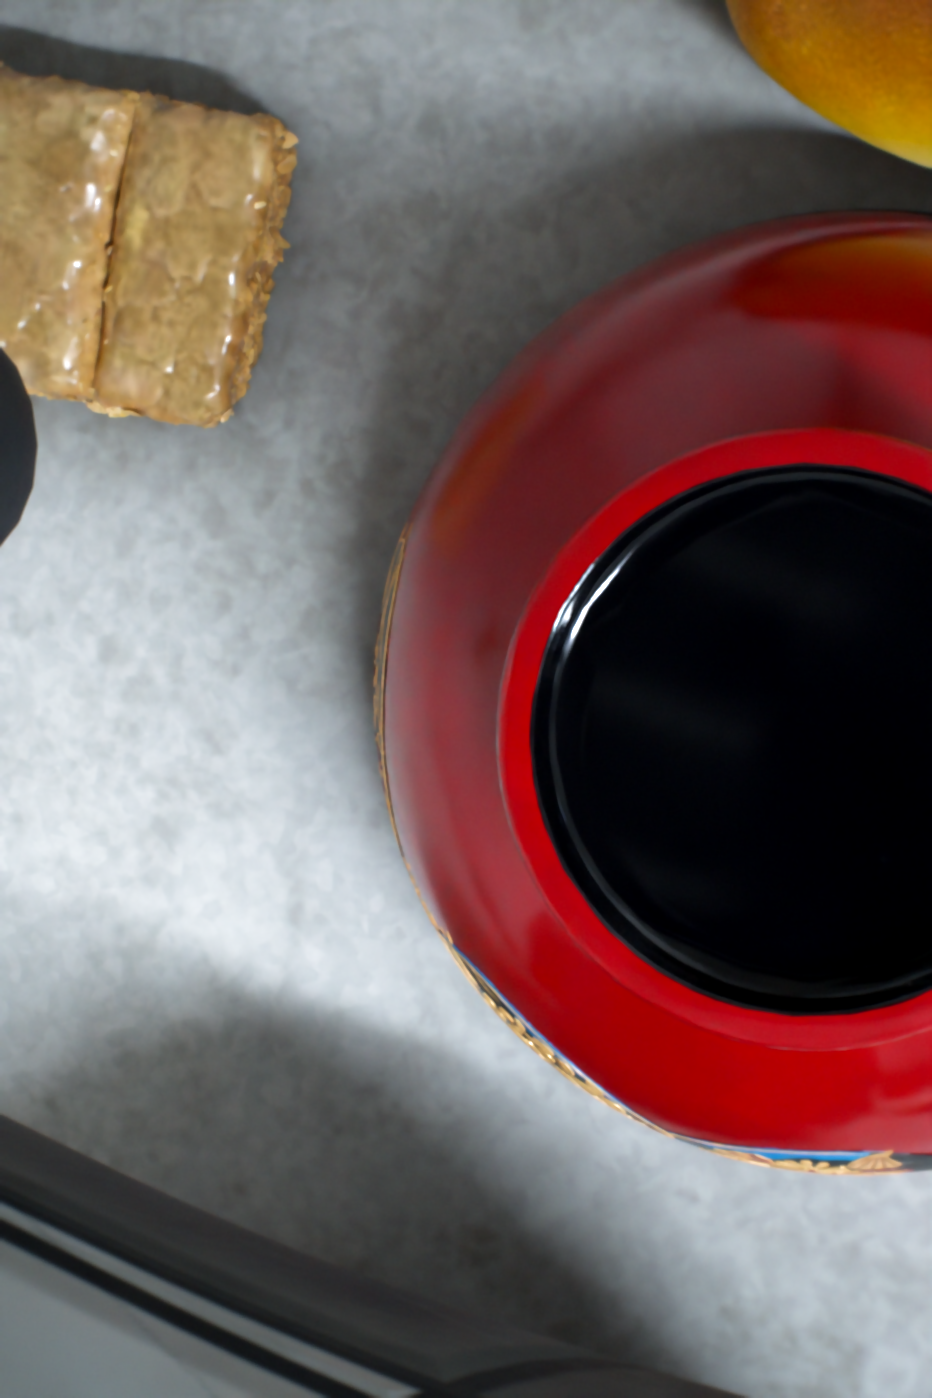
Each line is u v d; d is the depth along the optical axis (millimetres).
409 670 360
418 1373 60
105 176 391
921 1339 398
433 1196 409
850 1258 399
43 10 406
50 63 407
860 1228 399
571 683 335
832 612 329
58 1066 418
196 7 402
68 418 410
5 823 417
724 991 330
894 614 327
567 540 327
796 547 329
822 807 330
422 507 370
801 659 330
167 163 388
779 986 333
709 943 334
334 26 399
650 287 360
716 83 390
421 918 407
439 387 400
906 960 330
